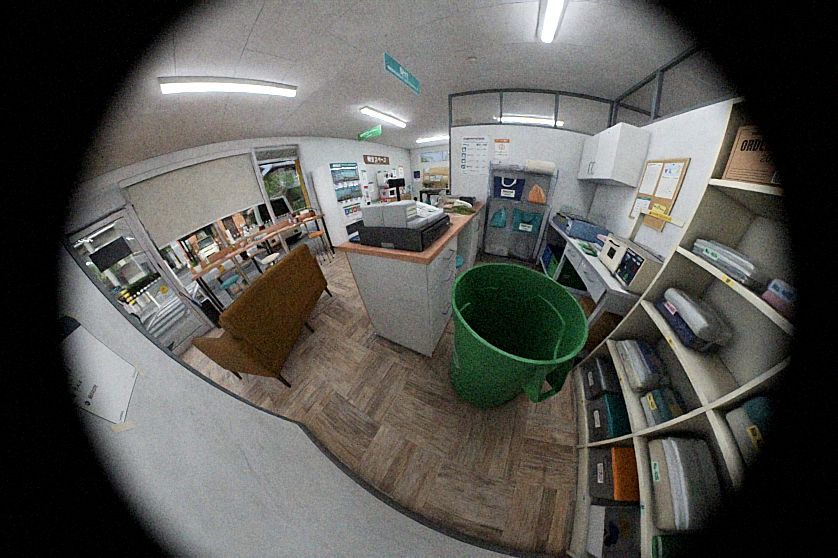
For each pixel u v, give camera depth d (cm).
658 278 37.5
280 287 103.4
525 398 89.3
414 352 128.6
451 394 99.0
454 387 102.9
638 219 55.0
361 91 117.8
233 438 21.9
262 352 77.1
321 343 135.7
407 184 556.0
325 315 167.1
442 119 234.2
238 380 91.7
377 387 104.5
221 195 122.0
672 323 29.0
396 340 133.6
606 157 77.5
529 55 53.9
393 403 95.2
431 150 470.8
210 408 22.2
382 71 88.8
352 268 99.7
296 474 30.1
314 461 46.0
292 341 109.6
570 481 41.3
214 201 115.6
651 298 43.0
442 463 64.5
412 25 38.8
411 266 76.1
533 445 64.3
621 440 31.8
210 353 63.3
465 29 41.2
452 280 120.5
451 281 118.1
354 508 30.1
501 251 236.3
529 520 32.1
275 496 16.2
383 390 102.7
